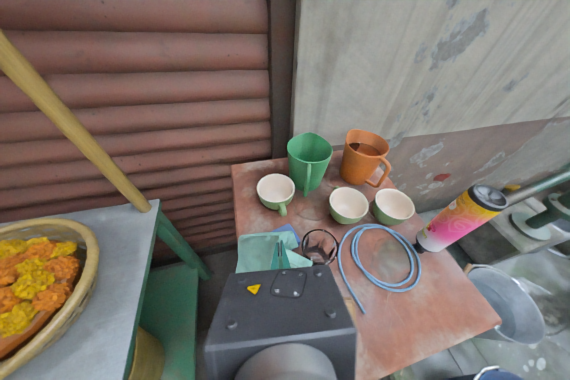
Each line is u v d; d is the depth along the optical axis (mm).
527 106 821
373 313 372
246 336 108
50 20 345
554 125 1006
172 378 661
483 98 712
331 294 136
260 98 565
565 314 1046
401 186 1048
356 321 362
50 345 345
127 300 416
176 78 470
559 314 1044
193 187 735
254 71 507
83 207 660
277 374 89
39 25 348
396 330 357
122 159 585
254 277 155
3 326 297
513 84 700
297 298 133
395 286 407
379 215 474
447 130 795
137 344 506
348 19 416
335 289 140
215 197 806
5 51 266
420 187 1120
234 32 436
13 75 282
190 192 741
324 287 142
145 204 544
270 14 403
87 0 341
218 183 756
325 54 456
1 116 436
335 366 113
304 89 504
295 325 113
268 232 426
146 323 754
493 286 938
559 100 852
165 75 461
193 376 669
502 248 1041
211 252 1112
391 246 466
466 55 560
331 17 406
